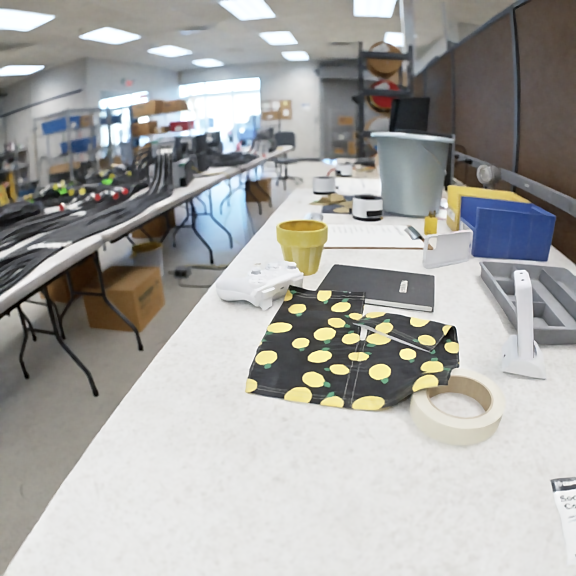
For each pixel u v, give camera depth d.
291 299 0.700
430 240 1.036
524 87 1.234
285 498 0.328
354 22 5.621
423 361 0.520
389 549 0.269
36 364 1.969
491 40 1.487
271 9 4.894
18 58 4.765
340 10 4.931
